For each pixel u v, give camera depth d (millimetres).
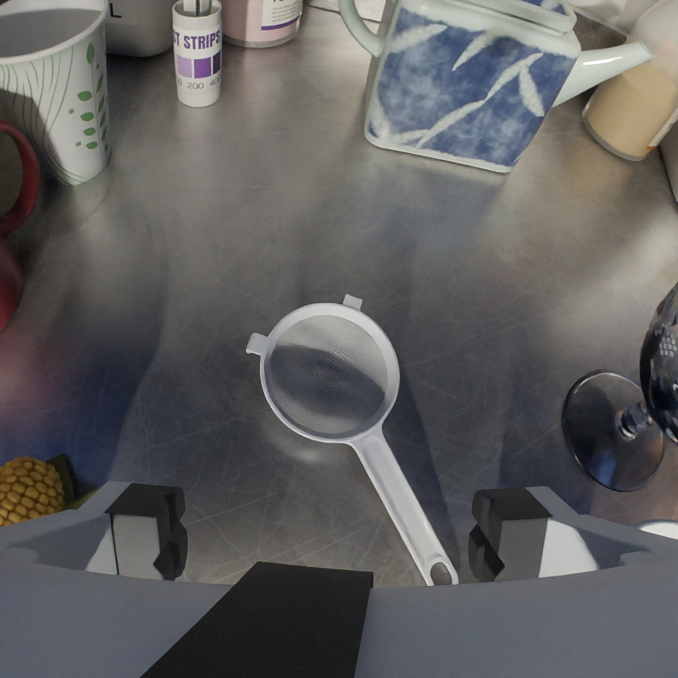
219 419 253
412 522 238
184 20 287
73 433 235
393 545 240
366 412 269
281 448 253
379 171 351
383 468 243
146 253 289
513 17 268
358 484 251
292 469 249
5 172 297
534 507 86
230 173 327
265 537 231
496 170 370
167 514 84
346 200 333
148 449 240
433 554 235
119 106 340
